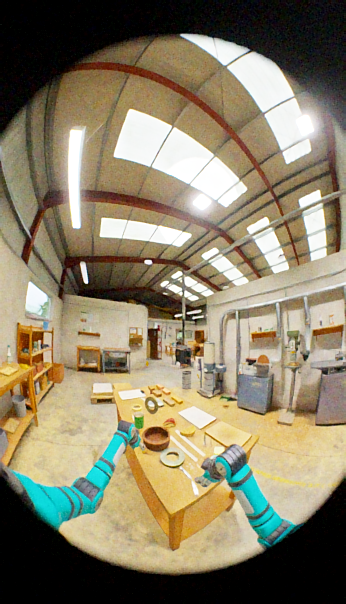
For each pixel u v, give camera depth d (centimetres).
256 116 101.9
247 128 136.5
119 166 214.9
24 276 146.8
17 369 84.1
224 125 125.4
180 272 935.7
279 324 222.2
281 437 114.7
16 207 77.1
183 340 750.9
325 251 356.5
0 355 70.5
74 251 459.1
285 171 209.9
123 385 329.5
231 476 17.2
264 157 194.4
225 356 352.4
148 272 929.9
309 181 185.7
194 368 652.0
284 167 198.7
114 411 230.6
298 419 130.3
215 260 716.5
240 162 228.4
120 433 38.6
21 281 137.7
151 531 28.7
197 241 612.9
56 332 376.8
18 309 133.2
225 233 527.5
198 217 430.0
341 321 106.9
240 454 20.1
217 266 784.0
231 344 340.5
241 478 15.6
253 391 219.5
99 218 350.2
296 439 92.8
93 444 124.6
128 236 490.6
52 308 331.2
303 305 186.7
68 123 74.1
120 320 601.2
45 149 87.0
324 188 161.6
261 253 575.7
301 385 164.4
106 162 193.2
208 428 82.4
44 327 236.8
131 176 250.3
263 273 707.6
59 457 72.1
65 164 147.5
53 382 239.6
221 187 318.3
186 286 1113.7
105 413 215.0
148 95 86.2
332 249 314.0
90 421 174.9
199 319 1470.1
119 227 423.8
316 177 156.6
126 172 235.5
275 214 369.8
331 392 81.6
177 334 1803.8
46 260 268.5
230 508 43.4
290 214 181.5
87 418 180.1
